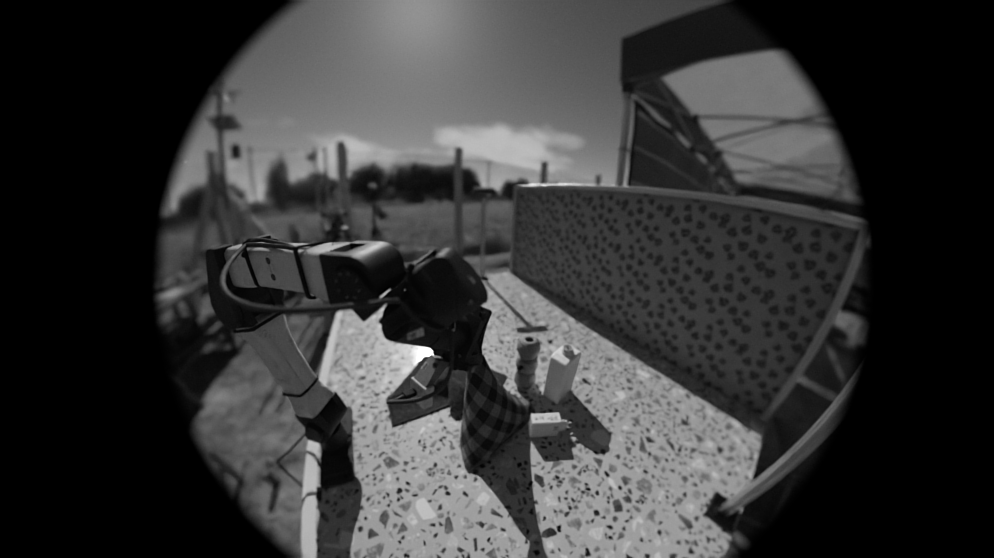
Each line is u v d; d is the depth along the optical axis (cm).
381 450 37.3
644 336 77.2
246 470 60.7
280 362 24.7
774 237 38.8
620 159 99.0
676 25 54.9
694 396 53.5
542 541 24.8
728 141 168.8
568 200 101.1
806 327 33.5
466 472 36.0
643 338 77.7
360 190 4198.5
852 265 23.2
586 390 58.7
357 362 61.1
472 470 36.5
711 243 53.5
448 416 48.5
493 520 27.9
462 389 53.1
